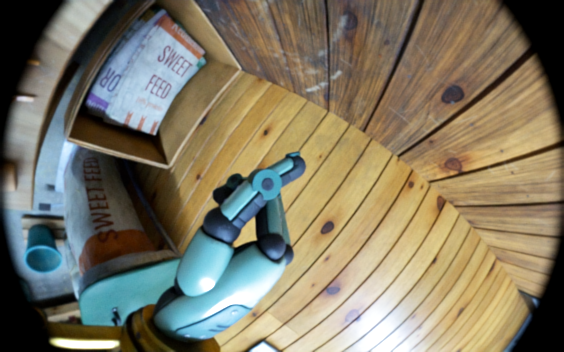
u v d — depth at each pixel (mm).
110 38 179
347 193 477
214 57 594
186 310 54
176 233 609
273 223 79
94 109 313
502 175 146
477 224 306
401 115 296
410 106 254
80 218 278
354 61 259
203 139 634
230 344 486
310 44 287
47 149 291
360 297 418
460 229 357
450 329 282
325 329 422
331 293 442
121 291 242
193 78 647
